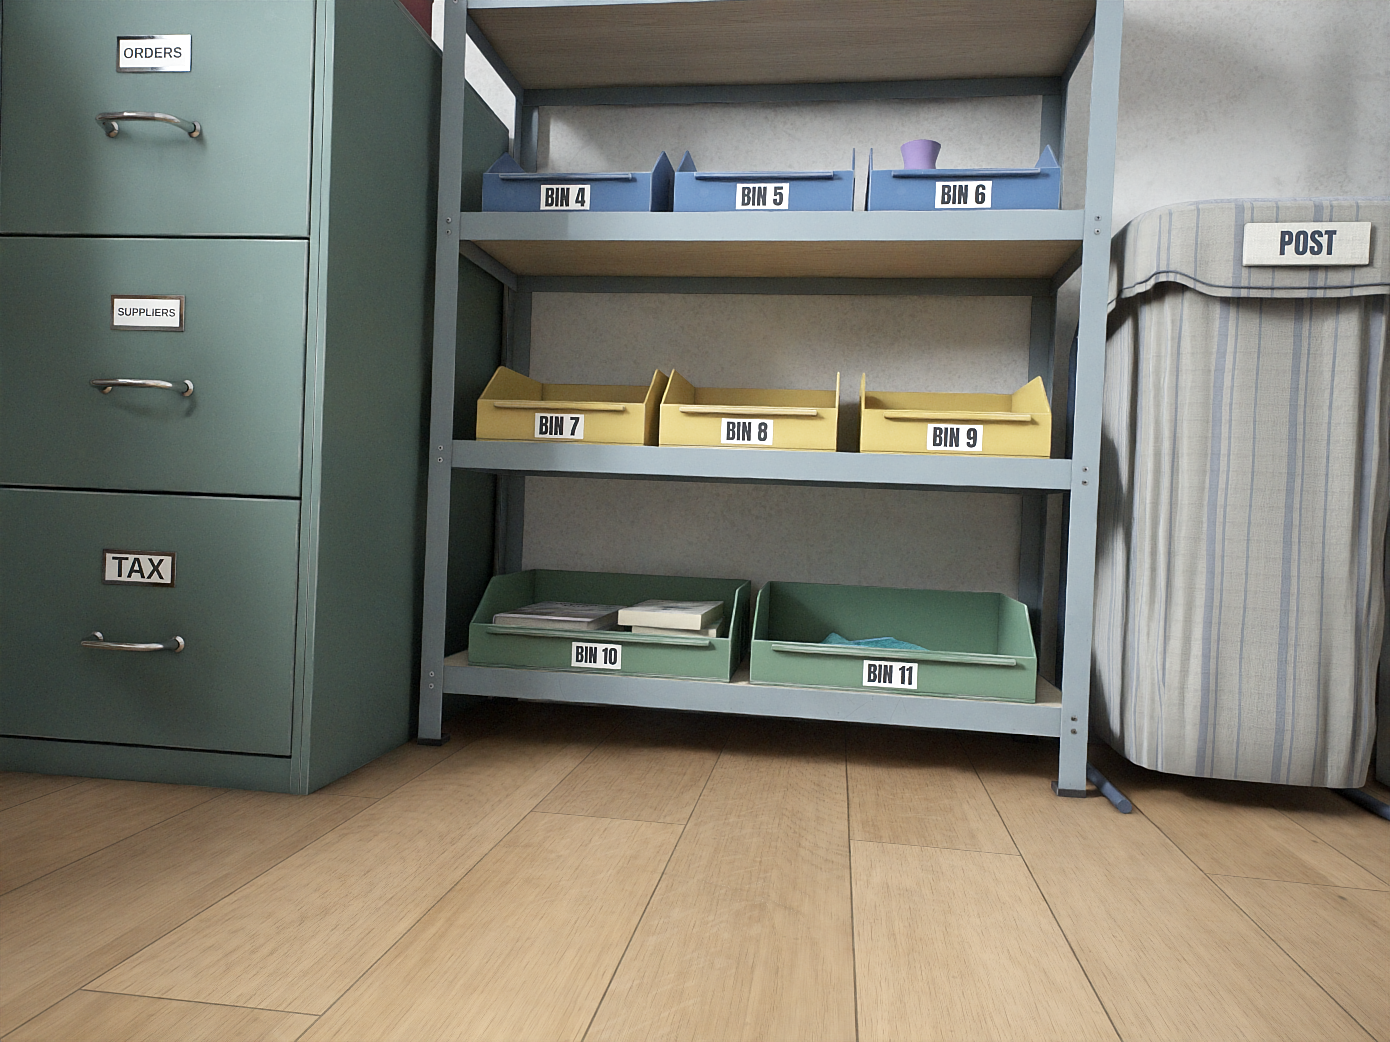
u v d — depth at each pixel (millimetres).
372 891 915
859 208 1724
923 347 1709
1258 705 1261
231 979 744
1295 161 1622
